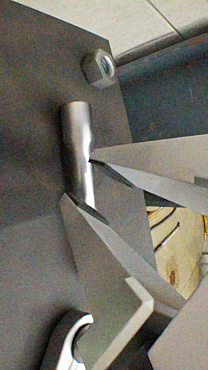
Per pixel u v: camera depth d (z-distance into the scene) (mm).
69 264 171
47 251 157
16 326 130
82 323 152
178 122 528
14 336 128
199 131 505
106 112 231
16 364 126
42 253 154
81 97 203
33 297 143
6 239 134
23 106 153
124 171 107
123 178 126
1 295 126
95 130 213
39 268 150
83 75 208
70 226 108
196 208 79
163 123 550
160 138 561
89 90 213
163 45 471
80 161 167
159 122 555
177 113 525
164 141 80
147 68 488
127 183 127
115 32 389
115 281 59
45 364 135
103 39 243
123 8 318
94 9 310
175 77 510
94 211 134
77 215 109
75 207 118
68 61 194
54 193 168
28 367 131
